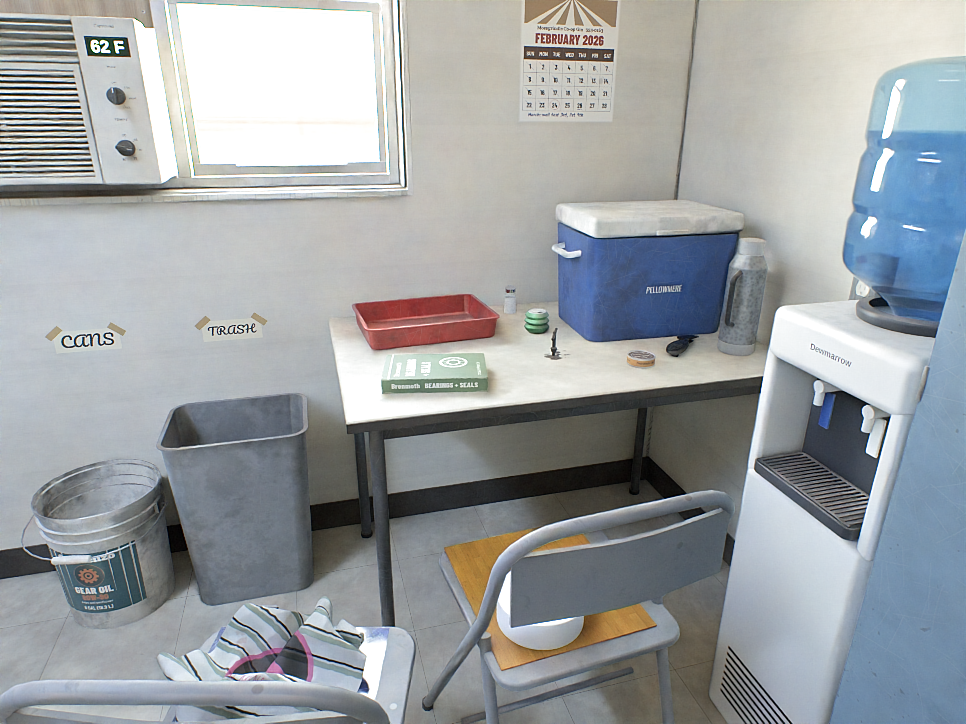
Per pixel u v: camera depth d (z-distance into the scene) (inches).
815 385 45.51
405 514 87.41
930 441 33.03
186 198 66.18
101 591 66.17
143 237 66.80
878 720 38.01
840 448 47.06
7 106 59.15
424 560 79.02
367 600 72.46
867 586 37.86
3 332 66.36
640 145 78.12
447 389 54.48
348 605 71.70
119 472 73.22
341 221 71.67
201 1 65.47
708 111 74.16
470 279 78.24
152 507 67.89
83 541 63.56
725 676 56.66
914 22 48.91
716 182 73.97
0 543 73.96
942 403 32.20
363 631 44.25
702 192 76.73
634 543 35.95
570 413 56.93
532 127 73.78
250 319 72.68
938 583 33.36
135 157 61.33
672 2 73.11
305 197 69.30
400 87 70.14
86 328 68.39
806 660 46.50
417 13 66.40
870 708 38.51
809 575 45.38
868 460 44.73
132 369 71.15
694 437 83.37
